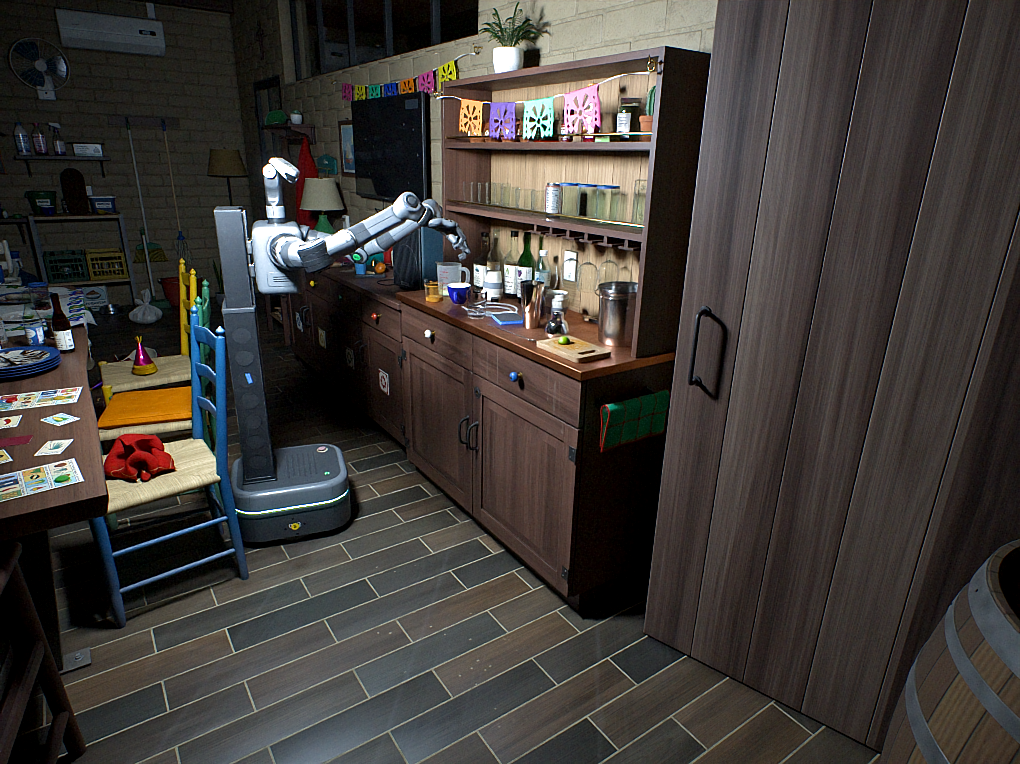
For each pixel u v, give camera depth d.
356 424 3.710
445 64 3.020
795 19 1.399
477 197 2.889
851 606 1.656
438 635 2.098
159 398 2.715
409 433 3.031
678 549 1.948
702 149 1.596
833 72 1.380
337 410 3.904
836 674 1.730
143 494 2.040
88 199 5.927
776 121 1.475
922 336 1.402
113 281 5.875
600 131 2.274
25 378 2.135
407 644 2.056
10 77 5.374
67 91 5.612
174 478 2.147
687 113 1.803
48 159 5.677
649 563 2.385
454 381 2.566
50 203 5.610
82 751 1.652
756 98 1.489
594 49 2.251
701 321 1.714
